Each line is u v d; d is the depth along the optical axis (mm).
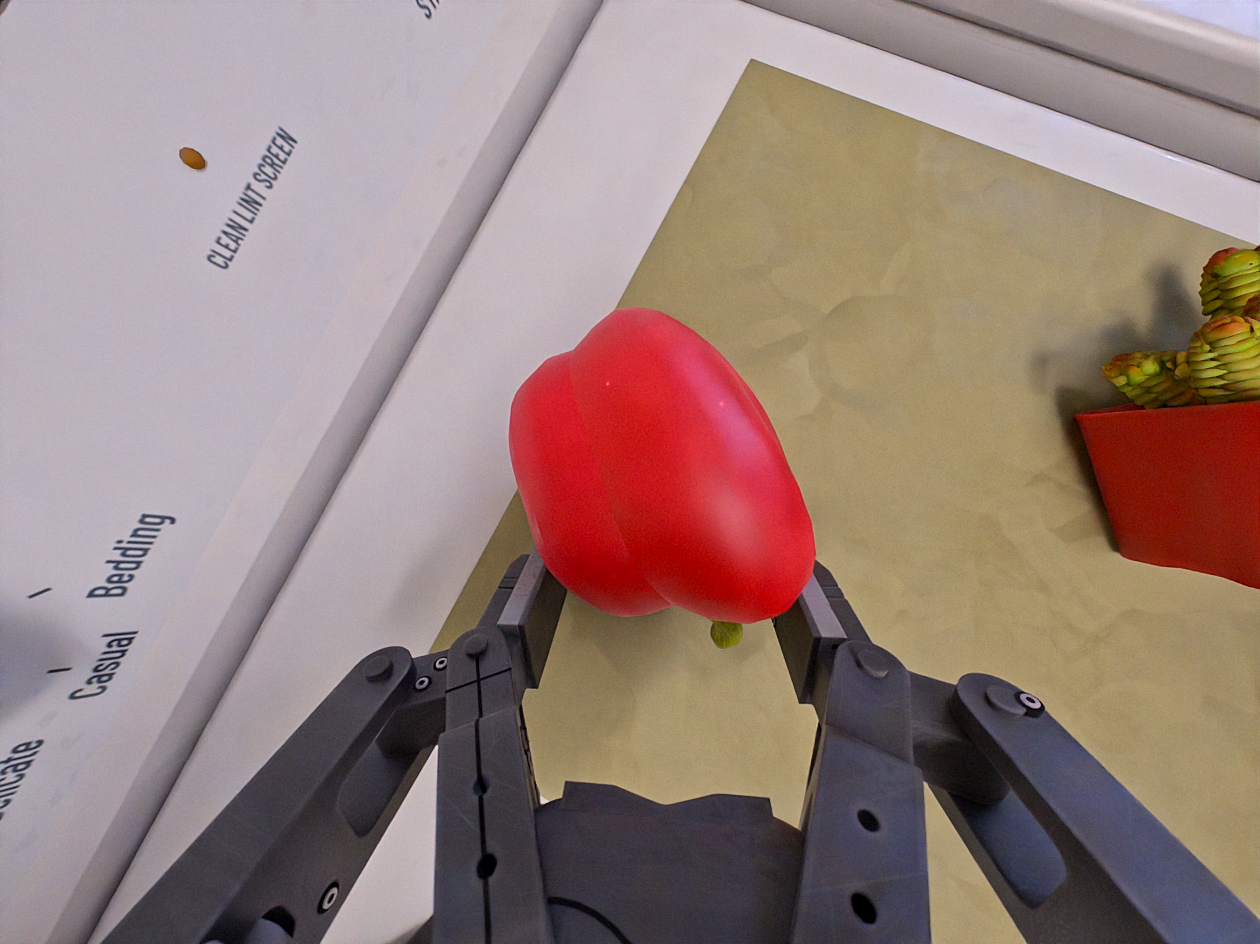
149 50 92
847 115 153
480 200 168
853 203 150
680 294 155
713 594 79
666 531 79
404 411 165
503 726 62
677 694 145
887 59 154
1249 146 156
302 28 108
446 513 160
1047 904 54
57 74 85
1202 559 110
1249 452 95
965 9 160
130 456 117
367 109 126
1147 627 131
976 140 148
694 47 163
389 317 156
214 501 137
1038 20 154
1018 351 141
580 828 55
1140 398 116
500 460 159
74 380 103
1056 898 53
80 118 89
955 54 174
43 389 100
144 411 115
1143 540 123
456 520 160
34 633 116
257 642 166
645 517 81
